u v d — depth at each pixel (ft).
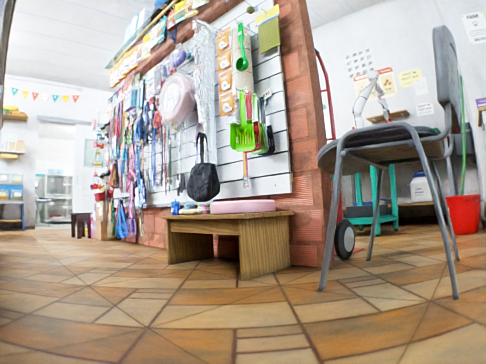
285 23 4.466
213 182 4.623
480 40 5.302
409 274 2.946
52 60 13.430
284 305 2.450
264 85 4.589
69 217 23.563
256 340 1.756
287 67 4.428
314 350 1.539
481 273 2.380
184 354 1.565
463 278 2.378
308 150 4.123
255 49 4.780
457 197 5.242
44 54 12.645
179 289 3.128
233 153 5.043
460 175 8.419
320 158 3.011
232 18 5.246
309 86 4.139
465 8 5.461
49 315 2.012
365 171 11.137
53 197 22.655
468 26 5.485
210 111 5.193
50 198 23.998
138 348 1.613
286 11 4.452
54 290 2.788
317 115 4.111
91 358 1.405
